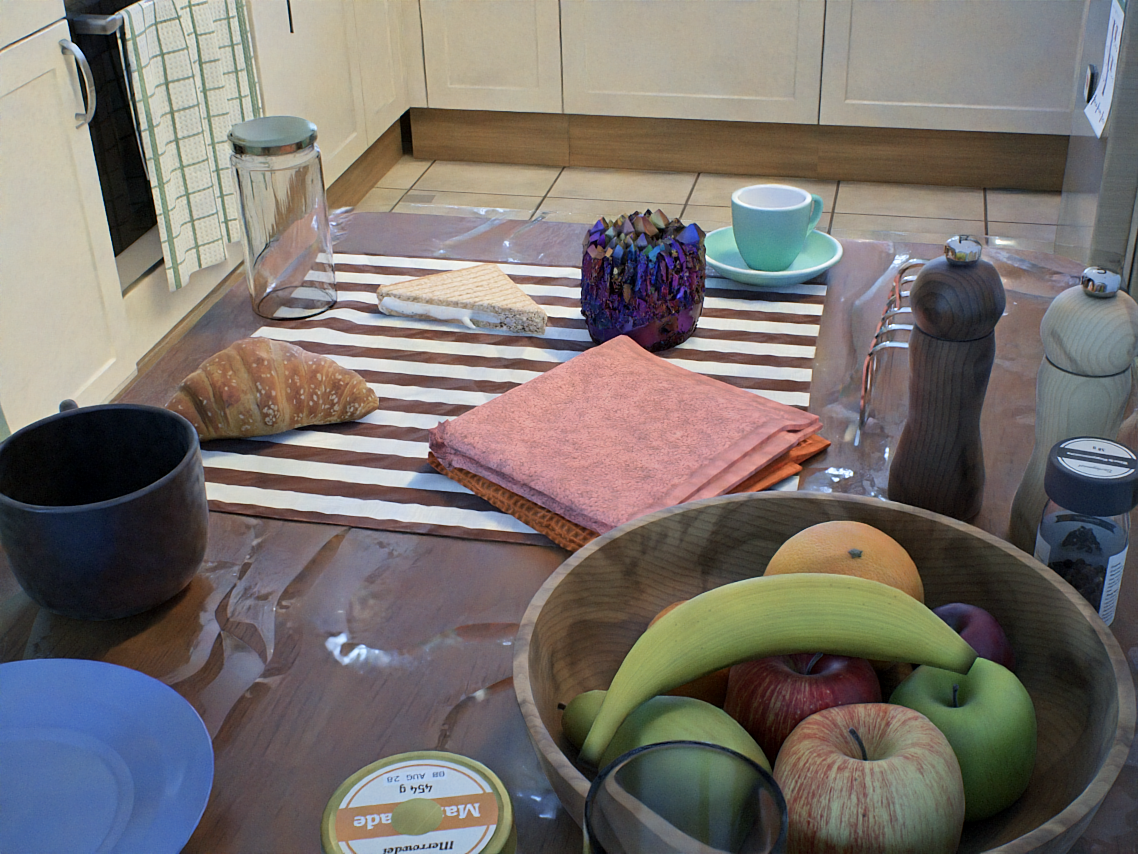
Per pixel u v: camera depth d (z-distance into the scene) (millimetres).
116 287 2279
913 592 700
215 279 2653
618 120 3503
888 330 941
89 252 2204
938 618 639
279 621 802
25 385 2070
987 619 686
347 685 754
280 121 1097
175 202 2367
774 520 766
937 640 632
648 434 913
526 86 3460
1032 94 3208
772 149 3453
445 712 733
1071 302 764
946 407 829
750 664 650
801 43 3260
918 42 3207
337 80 3096
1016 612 712
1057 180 3334
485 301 1103
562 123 3533
